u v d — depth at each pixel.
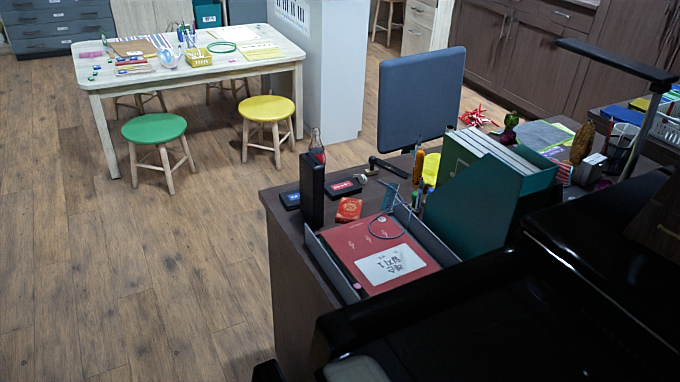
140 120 2.518
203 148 2.952
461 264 0.743
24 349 1.739
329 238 1.117
